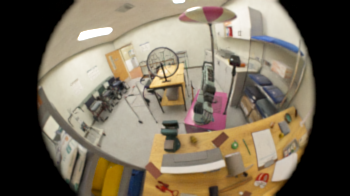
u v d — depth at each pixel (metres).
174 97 1.904
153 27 2.813
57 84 0.670
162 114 2.023
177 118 1.843
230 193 0.181
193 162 0.306
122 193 0.176
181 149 0.512
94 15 0.516
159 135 0.633
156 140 0.600
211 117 0.454
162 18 2.540
